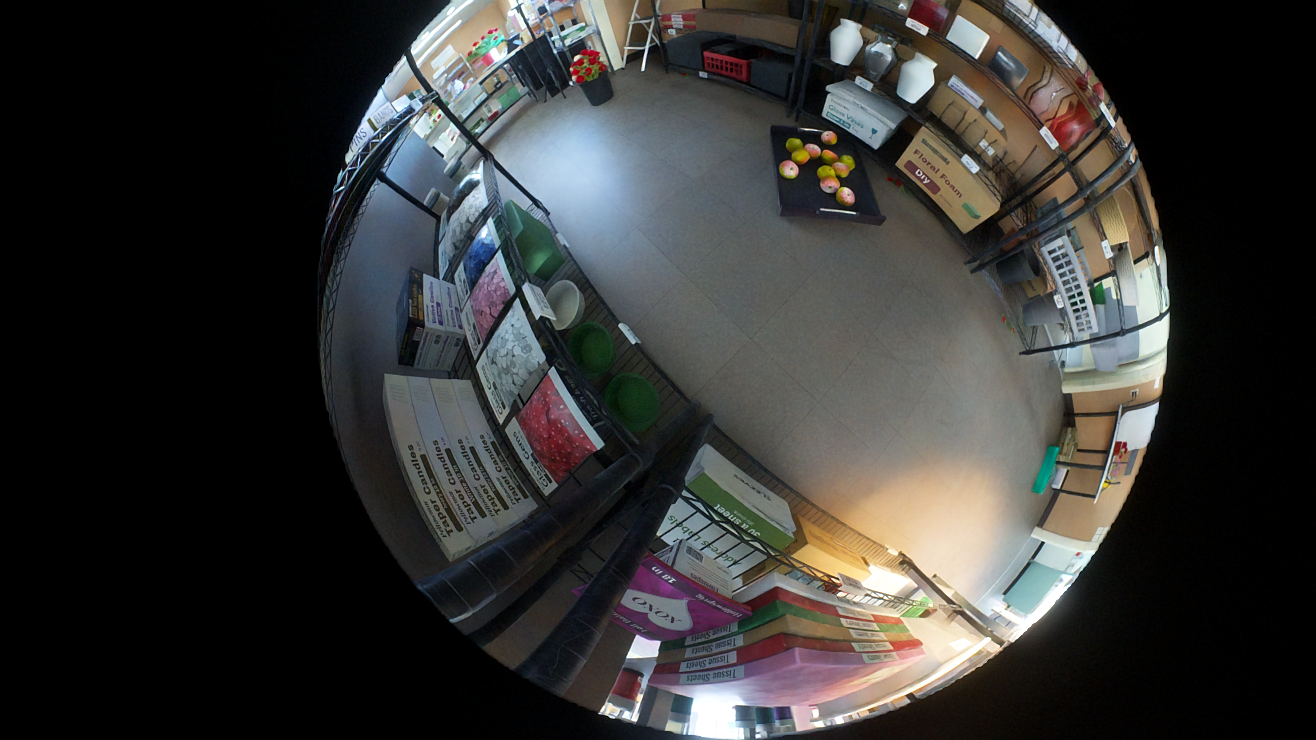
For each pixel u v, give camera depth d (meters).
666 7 0.833
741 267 0.822
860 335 0.778
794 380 0.746
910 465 0.669
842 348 0.768
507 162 1.021
